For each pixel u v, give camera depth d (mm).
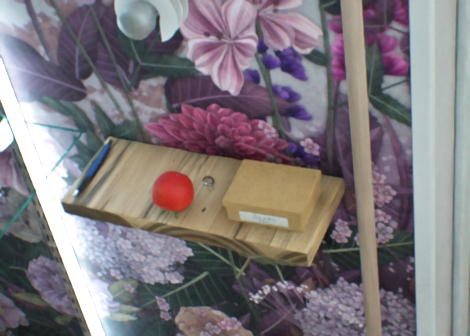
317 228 1356
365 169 1295
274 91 1372
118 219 1445
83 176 1512
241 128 1450
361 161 1285
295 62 1319
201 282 1770
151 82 1460
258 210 1352
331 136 1388
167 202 1377
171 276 1795
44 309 2075
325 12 1242
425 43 1207
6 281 2058
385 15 1208
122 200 1457
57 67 1522
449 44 1346
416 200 1401
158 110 1497
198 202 1431
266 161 1478
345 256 1557
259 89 1381
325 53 1288
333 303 1655
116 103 1524
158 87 1461
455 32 1372
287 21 1276
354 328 1680
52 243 1855
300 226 1347
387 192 1420
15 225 1890
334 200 1404
